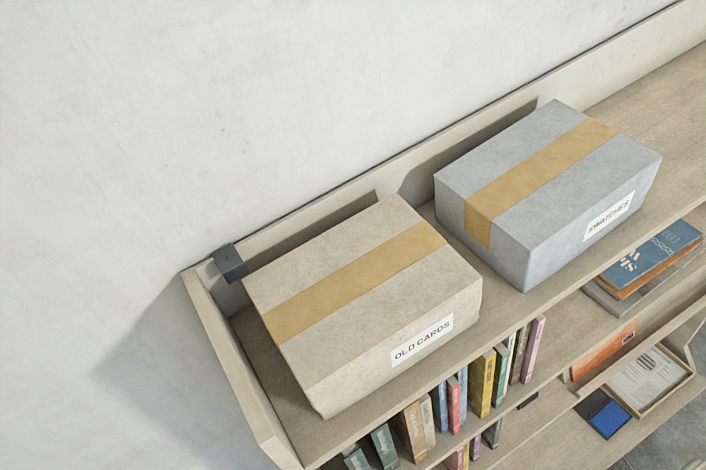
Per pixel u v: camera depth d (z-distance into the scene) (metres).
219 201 0.608
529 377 0.902
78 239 0.541
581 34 0.775
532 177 0.674
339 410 0.609
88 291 0.589
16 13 0.394
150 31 0.452
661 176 0.767
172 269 0.635
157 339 0.698
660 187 0.754
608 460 1.452
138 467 0.865
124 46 0.449
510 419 1.186
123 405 0.745
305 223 0.692
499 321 0.657
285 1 0.500
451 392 0.742
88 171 0.501
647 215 0.726
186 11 0.458
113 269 0.588
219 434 0.938
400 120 0.684
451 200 0.700
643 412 1.510
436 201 0.742
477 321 0.662
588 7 0.745
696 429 2.234
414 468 0.856
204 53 0.490
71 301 0.585
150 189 0.549
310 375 0.543
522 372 0.896
